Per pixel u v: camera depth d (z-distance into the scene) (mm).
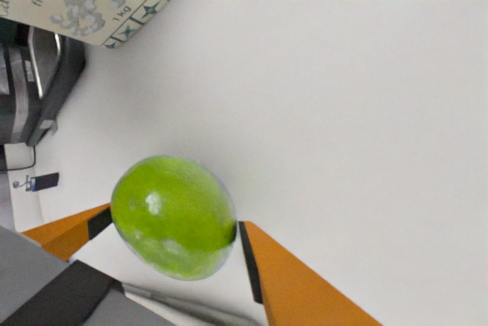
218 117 96
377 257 59
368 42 57
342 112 62
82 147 241
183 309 120
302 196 72
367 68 58
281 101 75
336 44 62
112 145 182
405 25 52
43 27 121
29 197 507
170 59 117
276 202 79
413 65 51
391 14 53
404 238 55
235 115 89
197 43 102
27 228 476
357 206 61
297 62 70
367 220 60
